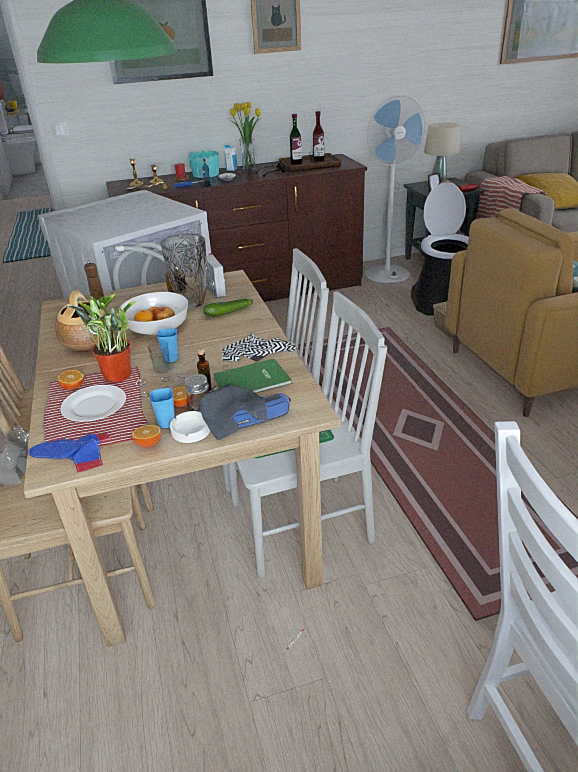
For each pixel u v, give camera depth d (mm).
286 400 1687
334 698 1782
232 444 1613
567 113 4509
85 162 3716
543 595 1148
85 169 3737
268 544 2294
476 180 4327
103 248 2694
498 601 2029
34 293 4427
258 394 1809
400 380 3200
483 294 2927
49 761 1671
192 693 1816
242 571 2192
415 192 4220
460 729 1691
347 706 1760
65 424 1722
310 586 2103
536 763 1445
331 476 2022
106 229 2805
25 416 2291
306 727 1715
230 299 2388
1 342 3798
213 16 3514
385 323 3765
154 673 1876
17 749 1703
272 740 1690
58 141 3614
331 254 4042
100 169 3762
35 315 4108
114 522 1819
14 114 8288
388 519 2373
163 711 1774
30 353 3658
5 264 4962
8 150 7368
